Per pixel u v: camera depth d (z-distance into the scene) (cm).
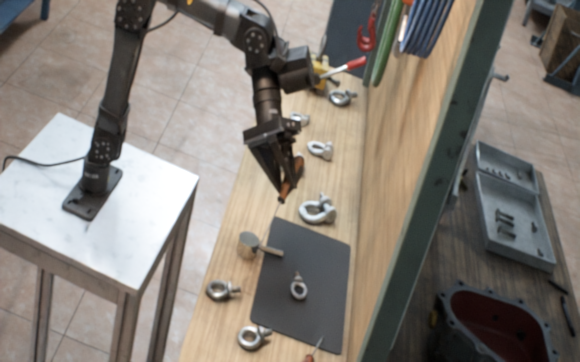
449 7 106.2
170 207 174.5
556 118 536.8
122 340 158.6
